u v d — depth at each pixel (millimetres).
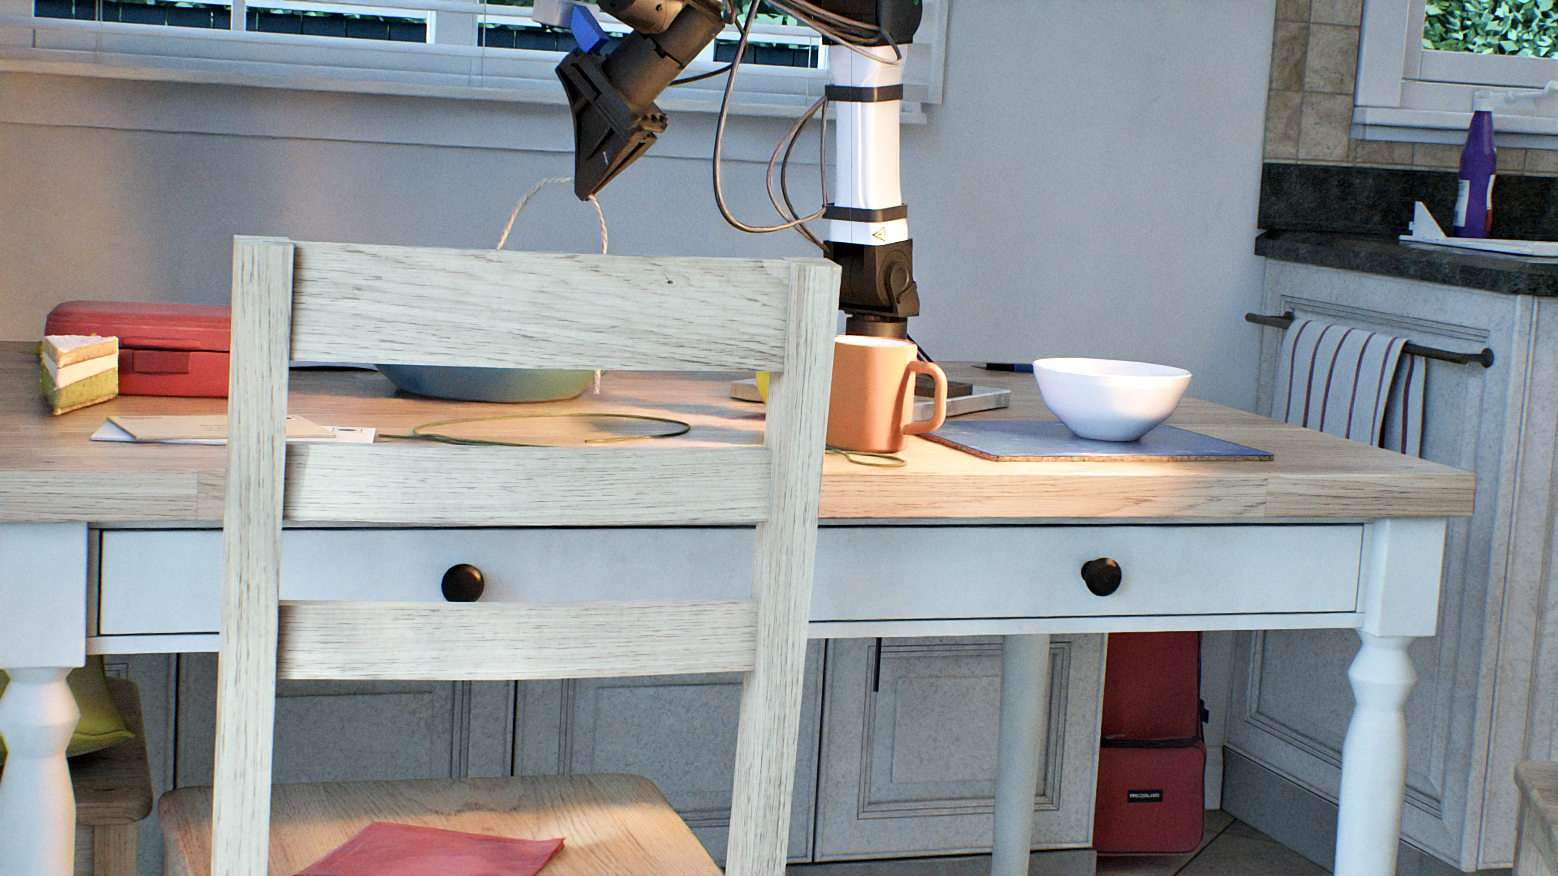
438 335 1580
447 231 3275
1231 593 2180
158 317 2199
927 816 3149
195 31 3042
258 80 3048
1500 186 3797
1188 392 3692
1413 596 2221
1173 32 3593
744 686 1744
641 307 1618
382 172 3235
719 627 1705
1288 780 3624
